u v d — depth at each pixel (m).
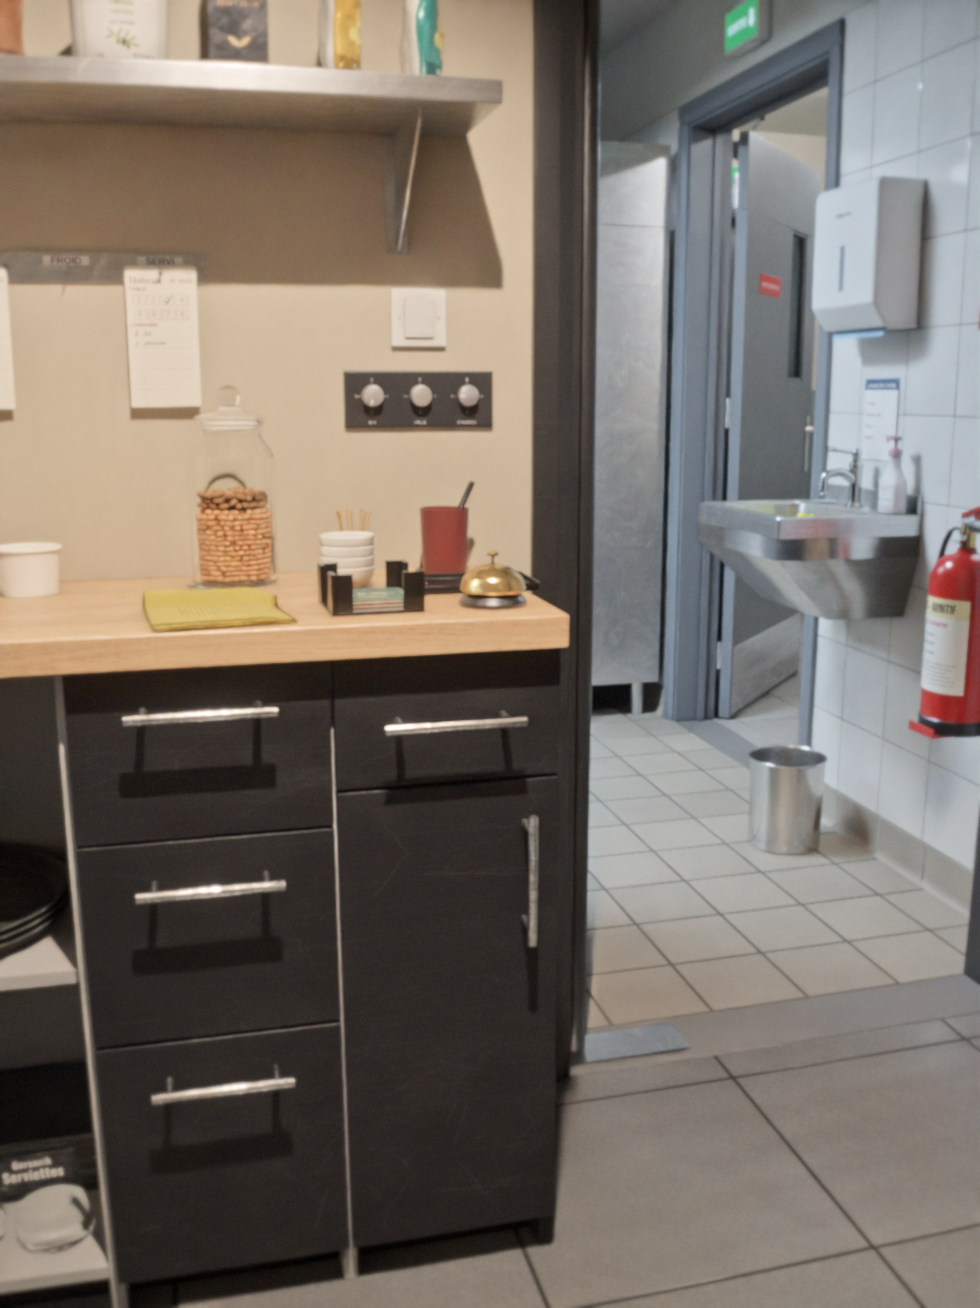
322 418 1.757
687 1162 1.851
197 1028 1.450
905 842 2.983
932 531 2.818
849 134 3.048
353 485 1.788
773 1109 1.990
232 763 1.394
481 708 1.457
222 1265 1.525
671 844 3.192
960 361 2.674
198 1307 1.541
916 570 2.889
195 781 1.387
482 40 1.702
